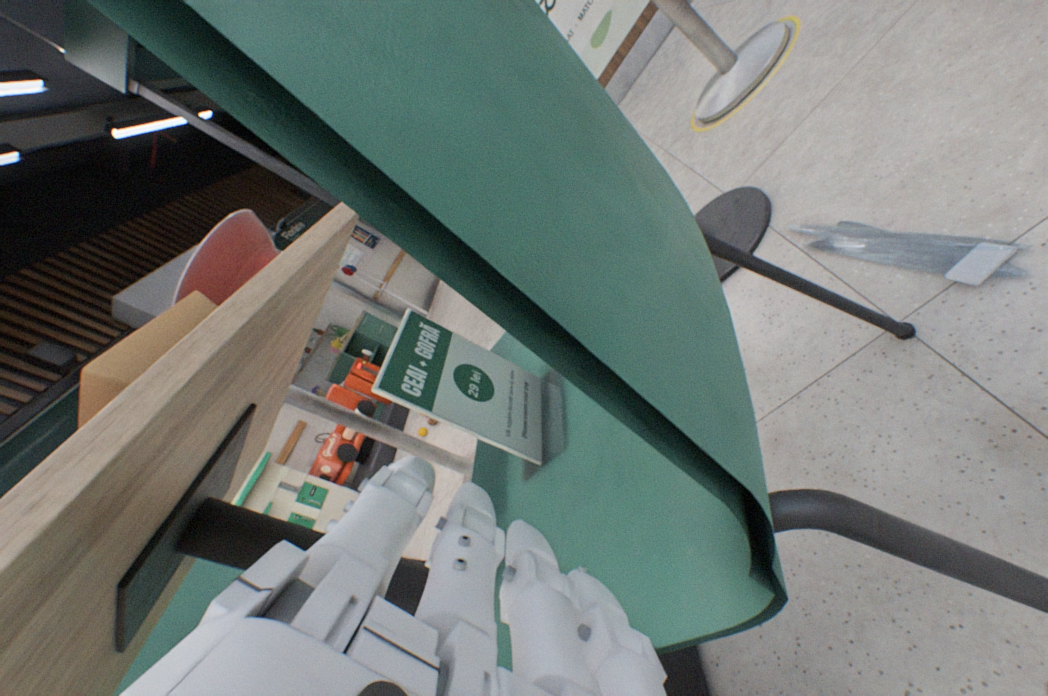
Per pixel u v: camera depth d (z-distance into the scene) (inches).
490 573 3.09
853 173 28.88
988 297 18.84
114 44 84.42
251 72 2.10
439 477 80.87
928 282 21.44
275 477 116.76
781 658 19.48
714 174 45.04
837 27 37.82
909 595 16.62
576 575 4.49
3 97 112.58
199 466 16.92
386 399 152.62
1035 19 22.40
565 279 2.95
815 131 34.19
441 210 2.31
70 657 12.50
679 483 7.98
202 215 197.79
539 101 3.82
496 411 13.20
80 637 12.53
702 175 47.19
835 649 17.88
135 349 12.64
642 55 88.97
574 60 6.03
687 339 4.16
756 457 4.41
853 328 23.94
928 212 23.05
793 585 20.54
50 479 8.08
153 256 165.82
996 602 14.48
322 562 2.27
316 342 222.06
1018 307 17.71
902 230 23.93
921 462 18.32
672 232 5.28
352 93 2.15
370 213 2.33
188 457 14.69
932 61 27.17
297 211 245.33
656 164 7.18
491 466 16.70
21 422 105.71
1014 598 7.47
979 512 15.94
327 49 2.13
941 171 23.41
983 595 14.84
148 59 101.12
